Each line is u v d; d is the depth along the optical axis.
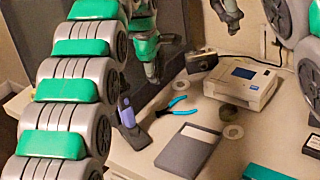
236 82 1.096
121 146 1.054
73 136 0.446
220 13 0.711
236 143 0.999
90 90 0.485
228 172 0.928
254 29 1.240
